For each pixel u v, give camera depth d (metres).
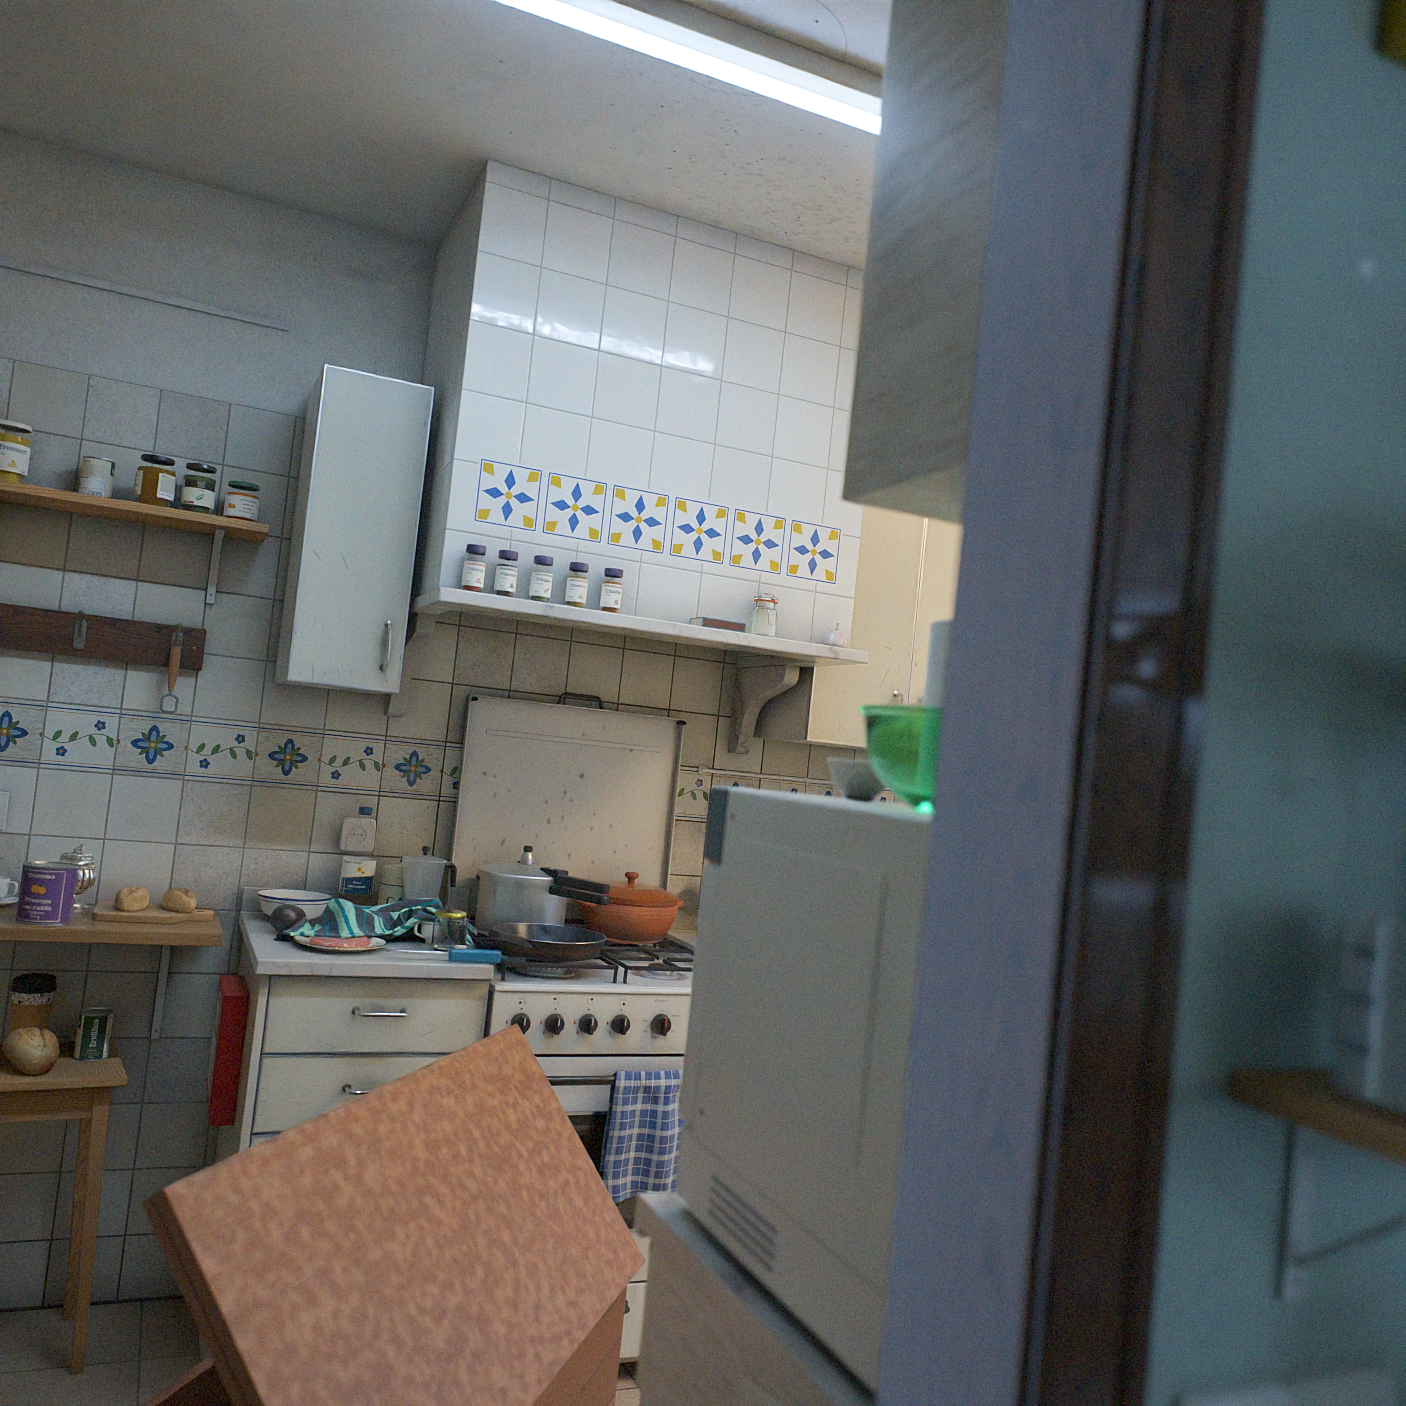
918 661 3.311
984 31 0.983
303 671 2.675
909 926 0.960
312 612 2.683
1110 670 0.644
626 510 2.752
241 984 2.652
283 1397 1.366
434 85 2.356
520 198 2.656
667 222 2.793
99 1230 2.817
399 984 2.516
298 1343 1.429
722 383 2.848
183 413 2.889
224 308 2.923
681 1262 1.219
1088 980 0.638
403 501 2.762
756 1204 1.134
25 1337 2.641
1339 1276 0.728
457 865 3.112
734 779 3.461
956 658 0.754
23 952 2.756
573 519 2.702
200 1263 1.372
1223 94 0.675
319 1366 1.437
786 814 1.168
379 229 3.065
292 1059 2.433
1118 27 0.684
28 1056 2.483
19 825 2.753
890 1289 0.742
